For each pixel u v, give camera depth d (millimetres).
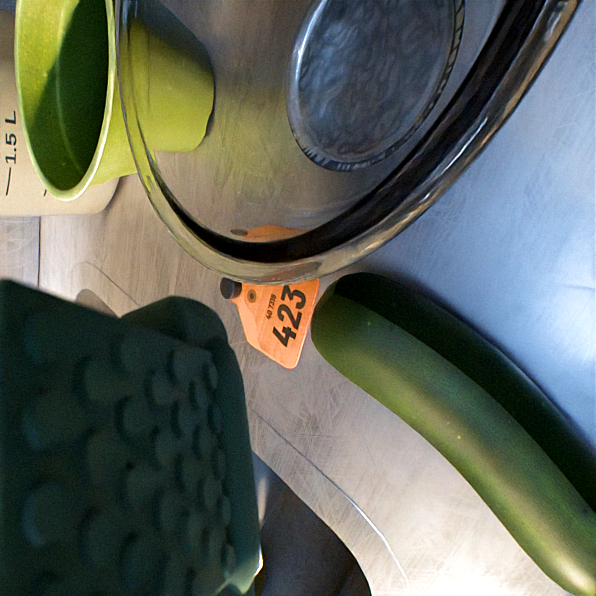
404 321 160
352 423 226
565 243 149
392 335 161
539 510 139
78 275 437
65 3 231
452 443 155
